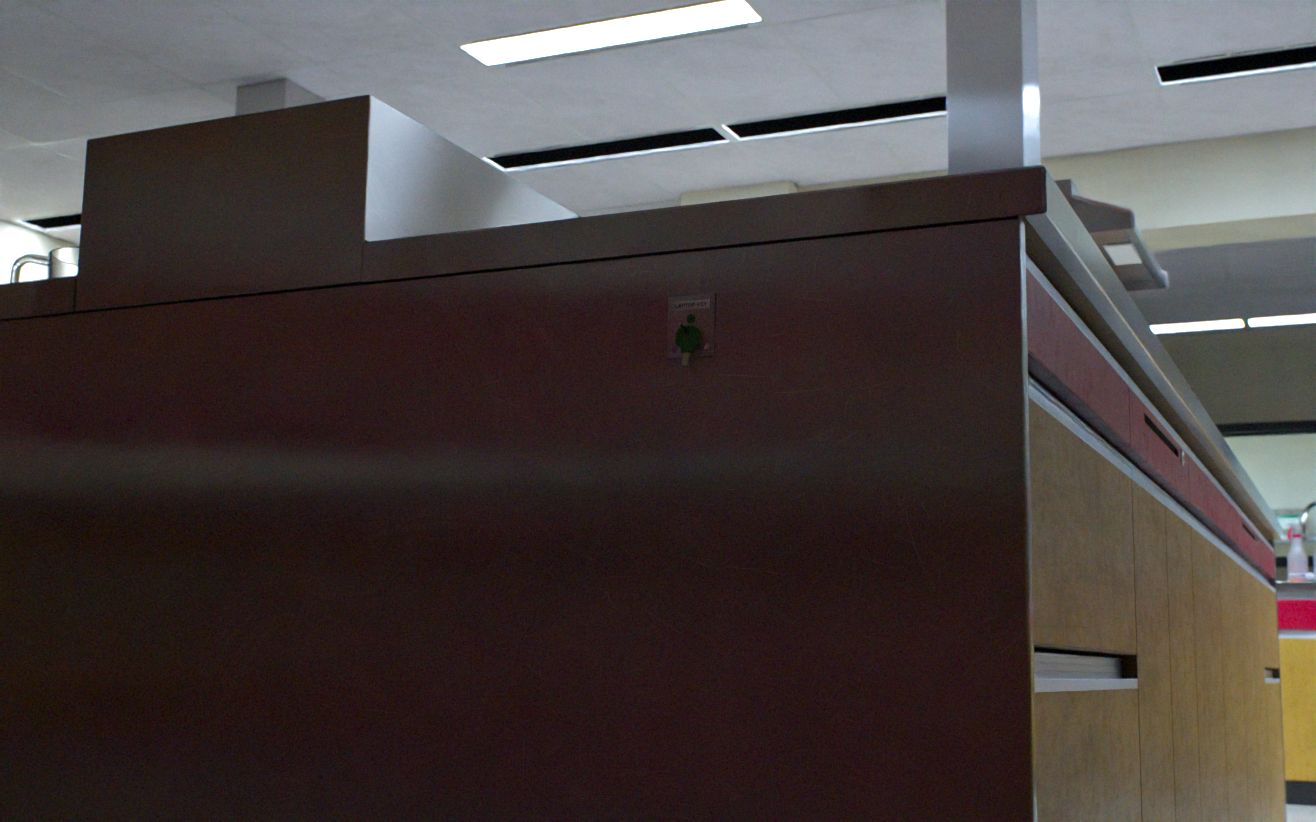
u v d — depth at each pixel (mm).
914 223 1284
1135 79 6025
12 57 5983
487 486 1416
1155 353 1841
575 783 1338
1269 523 3728
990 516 1225
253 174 1580
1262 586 3683
